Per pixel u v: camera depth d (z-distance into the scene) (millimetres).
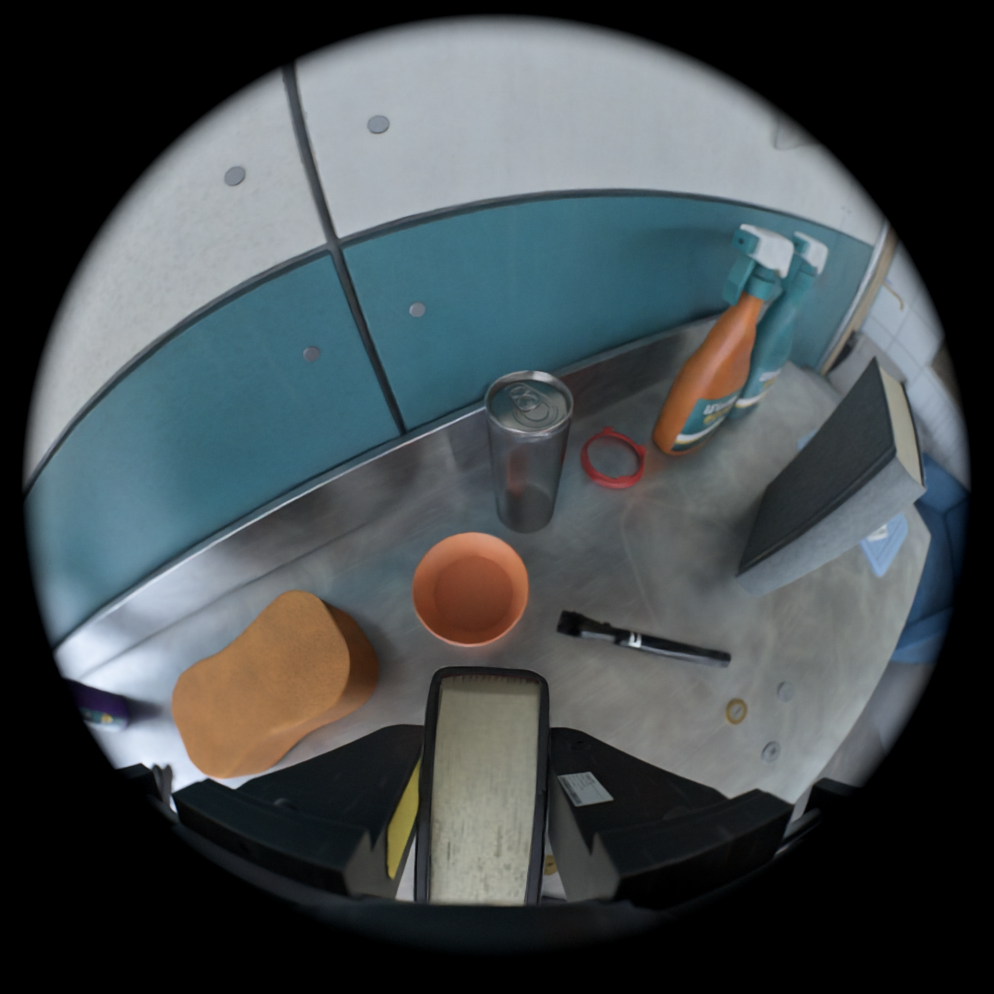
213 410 190
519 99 123
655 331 378
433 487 374
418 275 203
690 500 355
